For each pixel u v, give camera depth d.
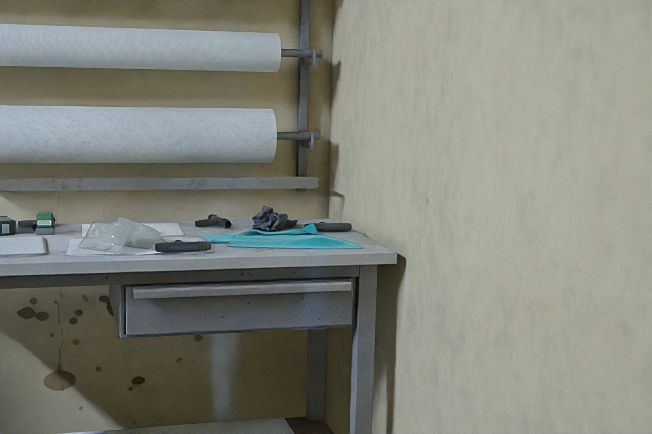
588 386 1.771
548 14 1.889
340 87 3.228
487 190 2.164
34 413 3.220
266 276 2.594
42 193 3.128
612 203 1.686
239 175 3.290
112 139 2.957
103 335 3.244
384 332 2.844
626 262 1.648
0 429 3.198
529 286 1.982
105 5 3.098
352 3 3.087
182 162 3.085
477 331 2.226
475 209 2.226
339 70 3.235
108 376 3.268
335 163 3.298
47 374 3.213
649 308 1.587
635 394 1.629
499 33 2.094
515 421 2.051
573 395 1.822
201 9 3.179
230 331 2.607
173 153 3.028
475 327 2.236
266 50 3.068
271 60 3.082
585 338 1.778
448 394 2.394
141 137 2.979
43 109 2.938
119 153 2.984
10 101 3.063
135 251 2.550
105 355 3.255
